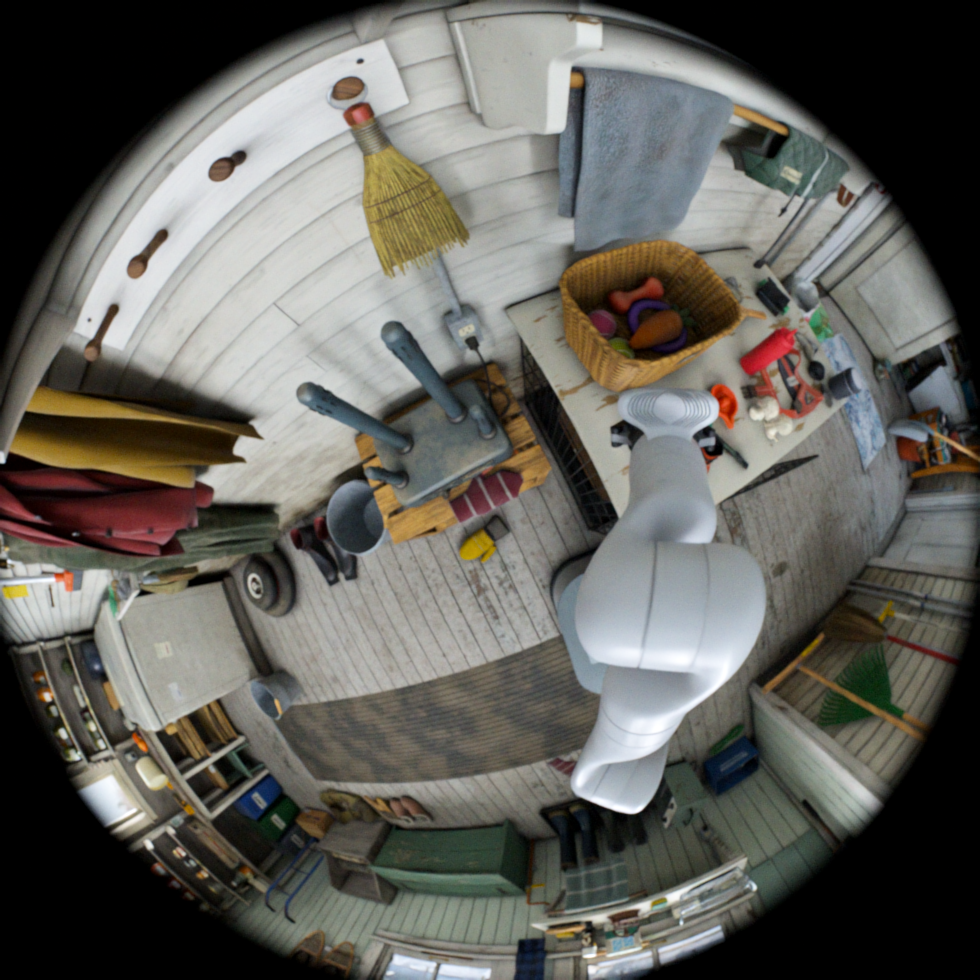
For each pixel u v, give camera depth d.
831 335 0.783
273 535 1.013
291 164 0.144
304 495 1.120
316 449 0.847
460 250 0.411
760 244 0.504
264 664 1.356
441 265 0.404
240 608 1.401
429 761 1.223
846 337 0.915
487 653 1.218
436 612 1.258
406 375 0.732
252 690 1.167
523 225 0.392
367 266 0.364
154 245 0.095
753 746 0.837
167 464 0.329
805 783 0.366
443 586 1.259
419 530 0.849
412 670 1.262
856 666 0.493
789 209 0.295
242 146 0.080
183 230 0.121
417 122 0.158
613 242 0.489
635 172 0.206
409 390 0.810
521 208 0.350
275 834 0.935
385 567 1.301
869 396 0.870
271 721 1.393
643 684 0.152
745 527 1.072
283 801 1.283
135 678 0.524
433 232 0.282
